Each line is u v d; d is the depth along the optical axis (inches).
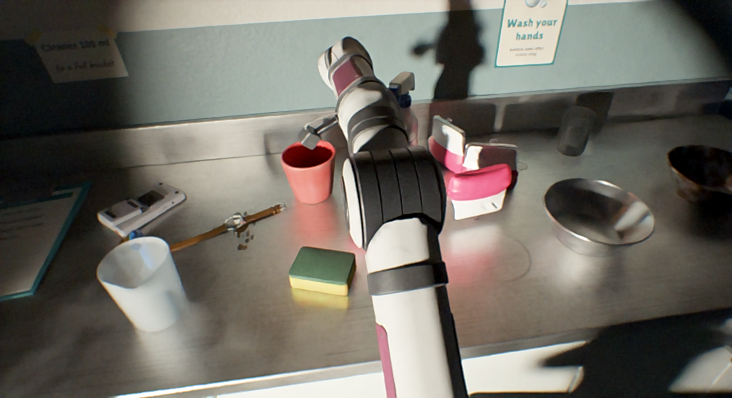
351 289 25.27
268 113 36.67
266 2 31.55
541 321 23.04
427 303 10.05
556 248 27.64
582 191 30.04
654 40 38.01
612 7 35.60
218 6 31.23
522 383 26.89
